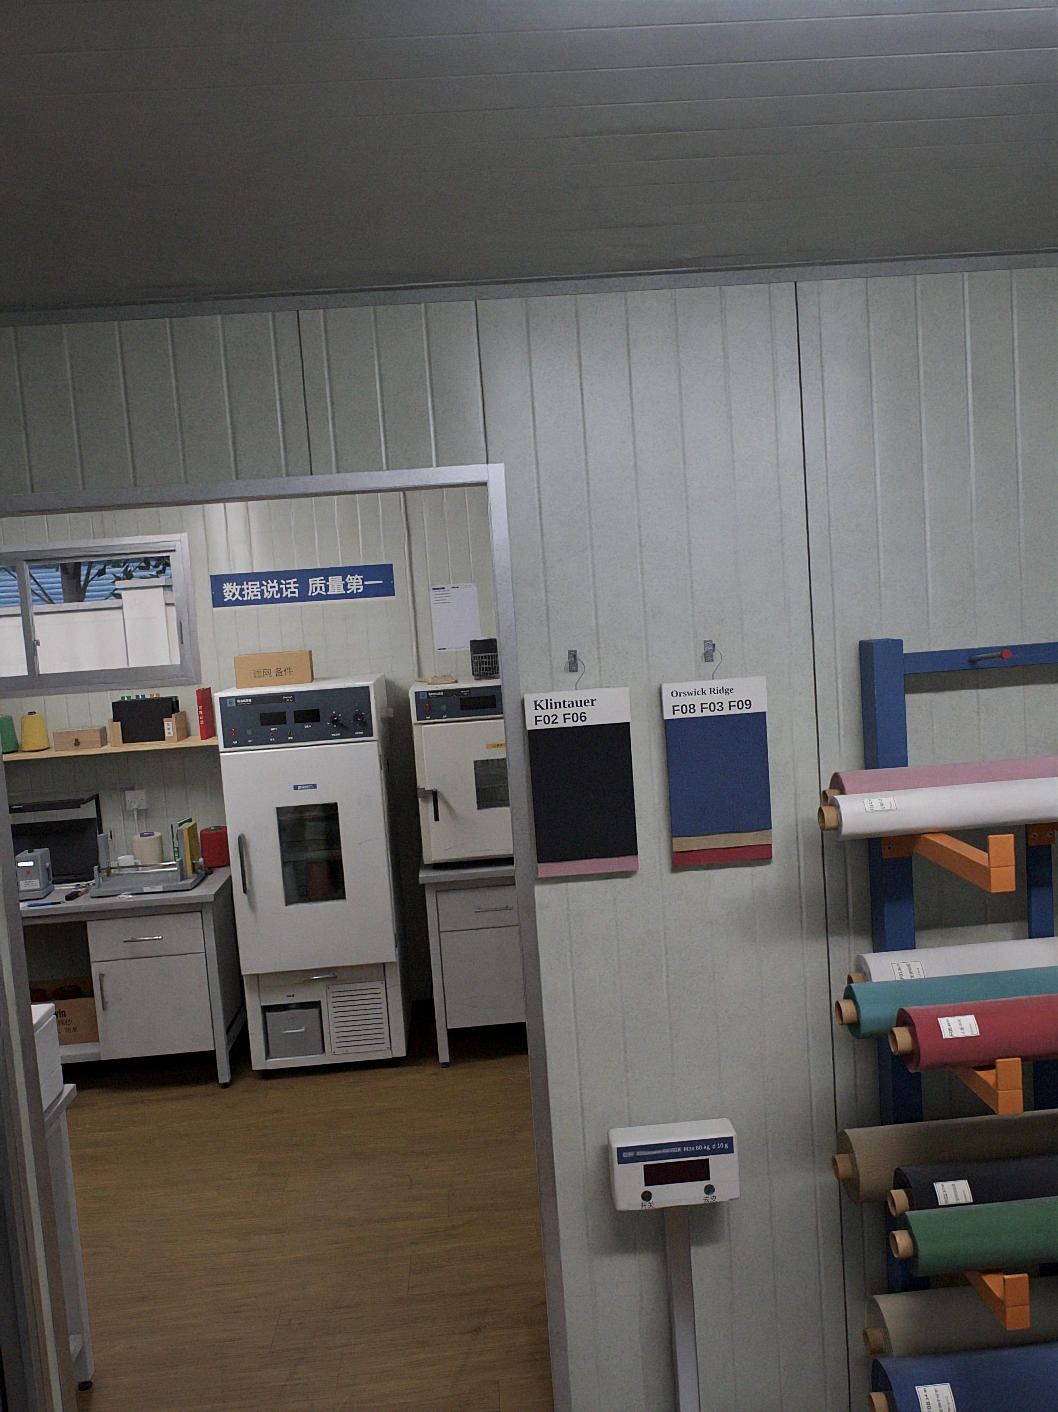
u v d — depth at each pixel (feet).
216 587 16.444
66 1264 9.065
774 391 7.297
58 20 3.737
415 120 4.693
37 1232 7.409
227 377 7.094
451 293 7.114
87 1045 15.346
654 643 7.390
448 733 14.717
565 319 7.181
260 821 14.612
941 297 7.306
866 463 7.370
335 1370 9.202
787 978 7.637
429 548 16.579
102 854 15.245
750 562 7.381
